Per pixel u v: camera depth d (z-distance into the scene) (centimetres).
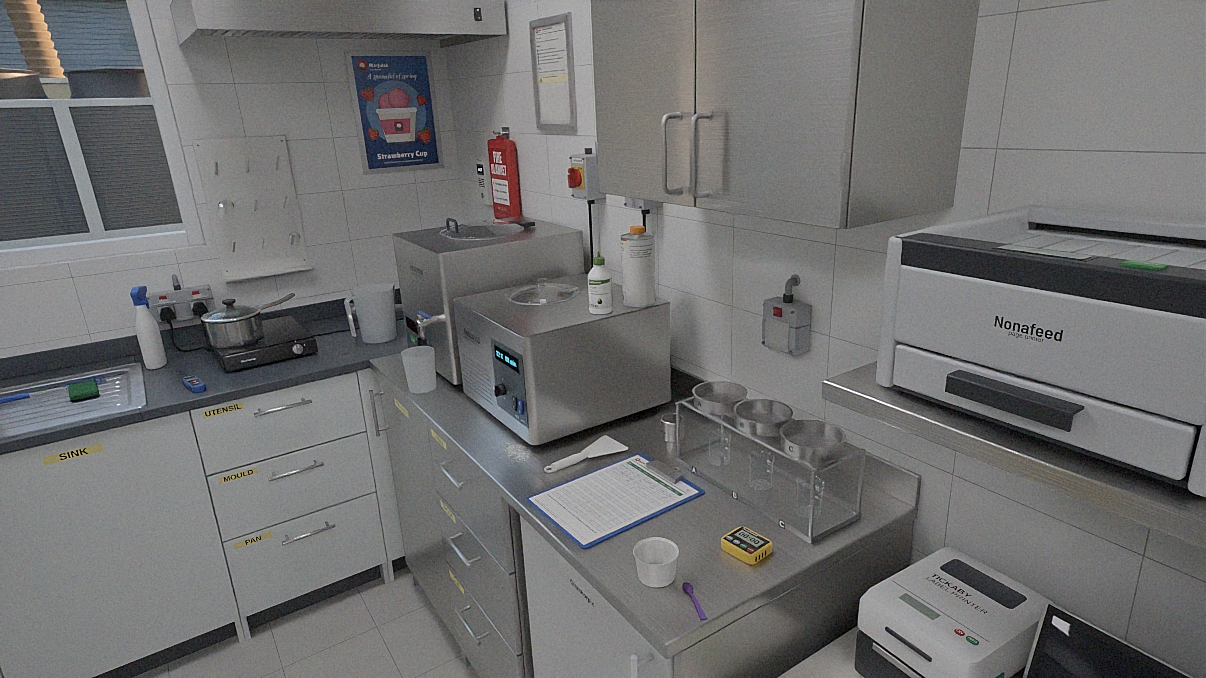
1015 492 125.4
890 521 138.4
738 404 149.5
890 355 97.4
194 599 228.3
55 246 239.9
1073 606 121.5
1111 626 117.2
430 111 290.8
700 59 125.8
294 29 205.2
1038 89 108.9
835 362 152.5
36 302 236.7
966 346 87.8
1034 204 112.6
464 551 195.0
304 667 230.1
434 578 229.9
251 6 198.3
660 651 111.6
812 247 151.1
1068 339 78.0
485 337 180.7
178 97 243.8
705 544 133.5
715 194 129.8
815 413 160.5
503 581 172.4
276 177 265.0
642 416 187.4
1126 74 99.6
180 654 237.1
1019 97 111.3
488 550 178.2
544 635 163.2
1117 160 102.4
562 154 229.2
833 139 106.0
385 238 293.7
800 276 155.6
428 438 201.5
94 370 240.8
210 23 194.2
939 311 89.8
